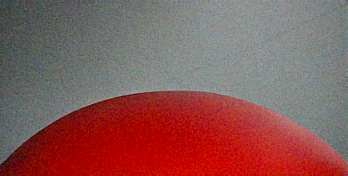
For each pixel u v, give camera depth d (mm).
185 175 73
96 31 161
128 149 76
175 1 153
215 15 153
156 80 166
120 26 159
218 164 74
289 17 150
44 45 165
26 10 160
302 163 78
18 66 170
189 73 163
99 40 162
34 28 163
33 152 82
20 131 183
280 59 157
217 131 78
